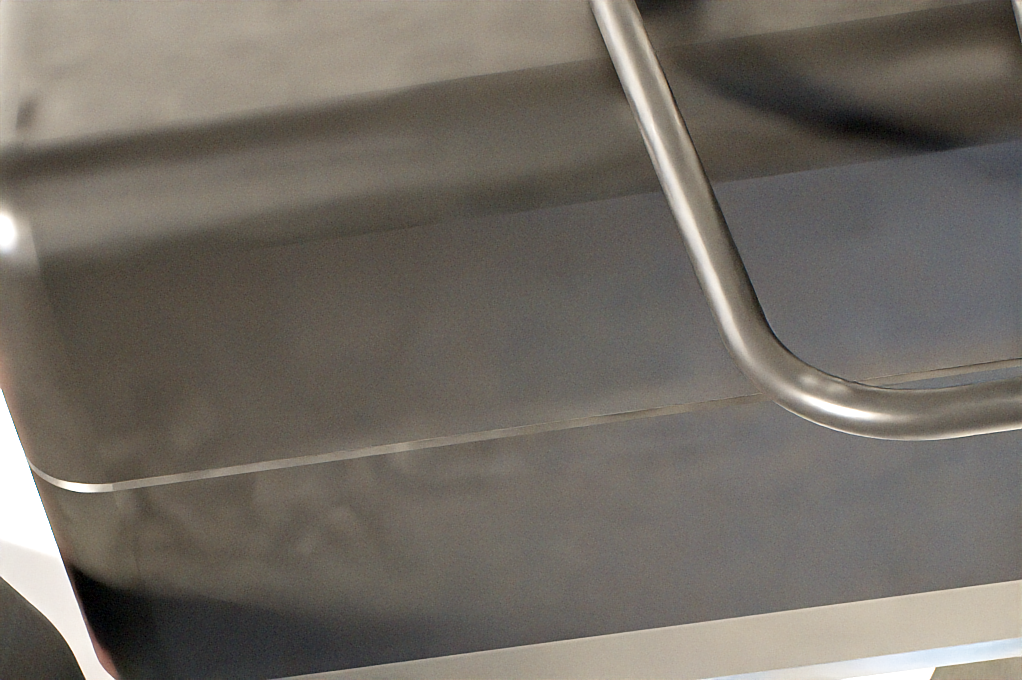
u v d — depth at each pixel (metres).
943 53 0.103
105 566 0.119
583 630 0.124
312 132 0.105
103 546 0.118
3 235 0.105
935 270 0.109
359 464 0.115
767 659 0.129
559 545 0.119
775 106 0.103
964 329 0.111
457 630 0.123
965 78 0.103
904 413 0.086
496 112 0.104
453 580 0.121
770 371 0.088
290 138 0.105
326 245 0.106
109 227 0.105
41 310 0.108
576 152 0.104
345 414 0.113
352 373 0.111
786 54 0.103
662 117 0.097
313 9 0.110
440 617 0.123
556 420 0.114
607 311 0.109
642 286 0.108
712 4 0.106
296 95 0.106
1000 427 0.086
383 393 0.112
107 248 0.106
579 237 0.106
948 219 0.107
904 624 0.126
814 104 0.103
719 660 0.128
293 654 0.124
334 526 0.118
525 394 0.112
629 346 0.111
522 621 0.123
